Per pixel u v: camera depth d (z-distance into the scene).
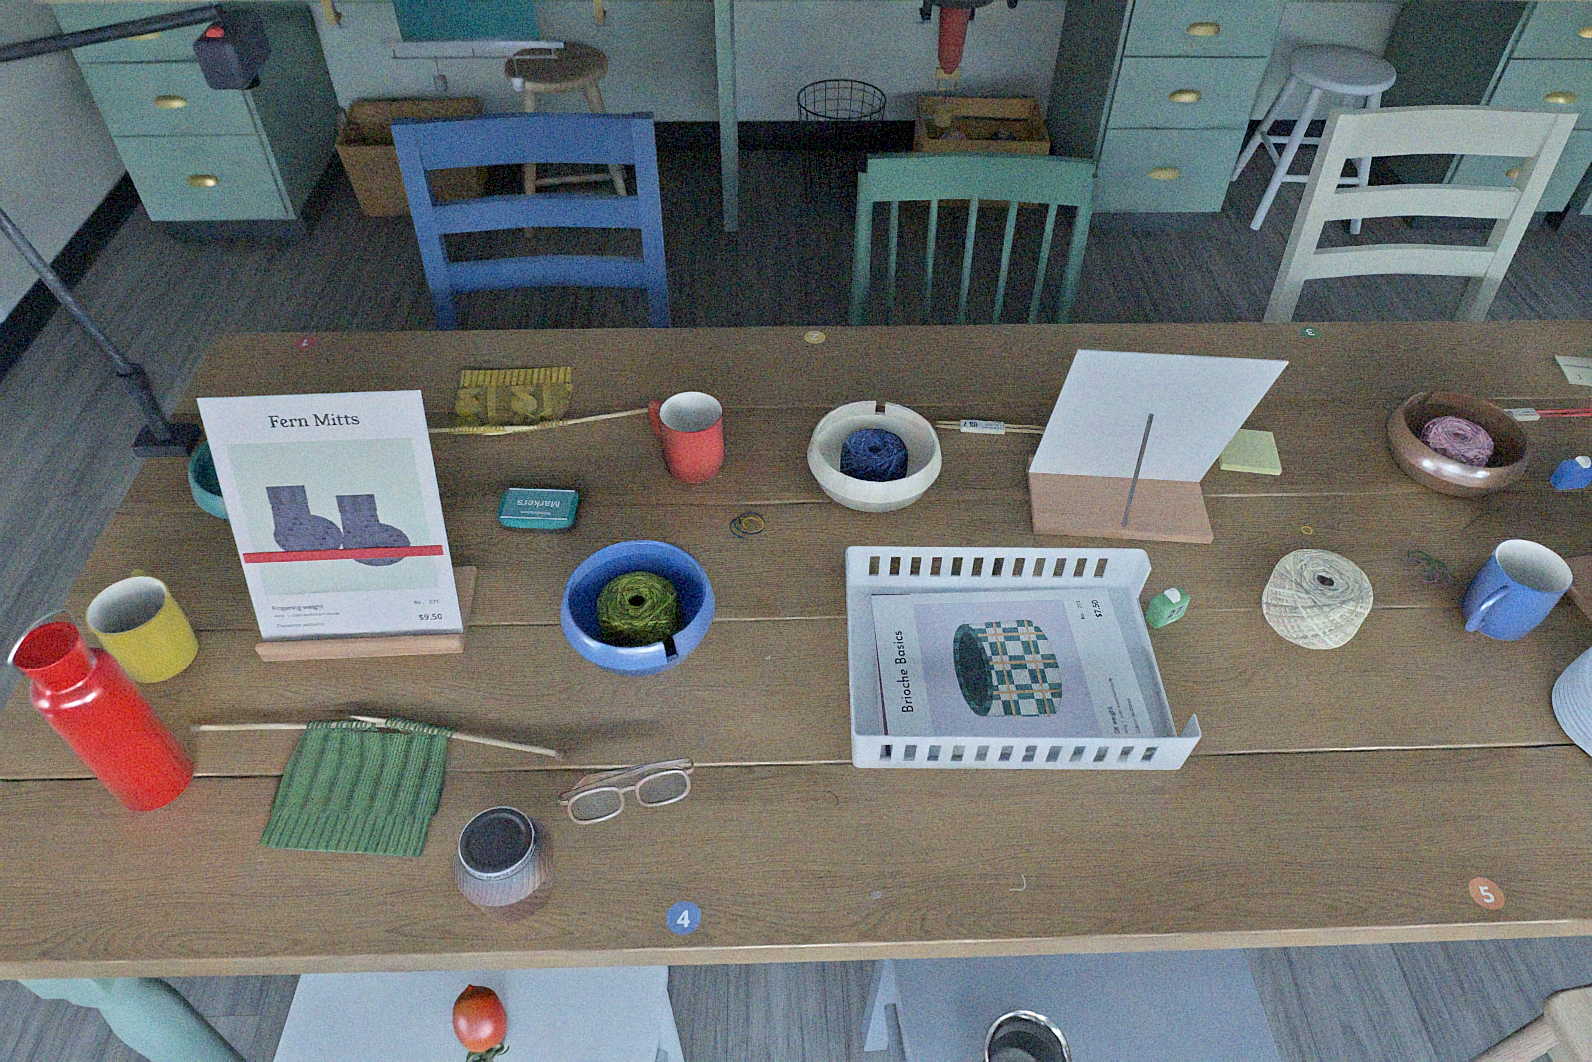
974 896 0.994
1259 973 1.687
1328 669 1.180
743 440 1.435
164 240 3.157
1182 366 1.130
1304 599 1.167
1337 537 1.321
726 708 1.137
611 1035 1.184
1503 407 1.502
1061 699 1.139
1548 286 3.063
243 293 2.969
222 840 1.025
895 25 3.299
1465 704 1.149
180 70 2.738
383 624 1.175
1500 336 1.620
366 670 1.166
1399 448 1.358
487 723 1.121
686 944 0.960
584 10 3.236
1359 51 3.108
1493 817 1.055
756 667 1.175
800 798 1.064
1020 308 2.953
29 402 2.633
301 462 1.086
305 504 1.106
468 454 1.411
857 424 1.400
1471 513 1.353
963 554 1.220
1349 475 1.400
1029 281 3.047
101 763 0.977
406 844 1.020
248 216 3.044
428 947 0.955
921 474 1.284
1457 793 1.074
